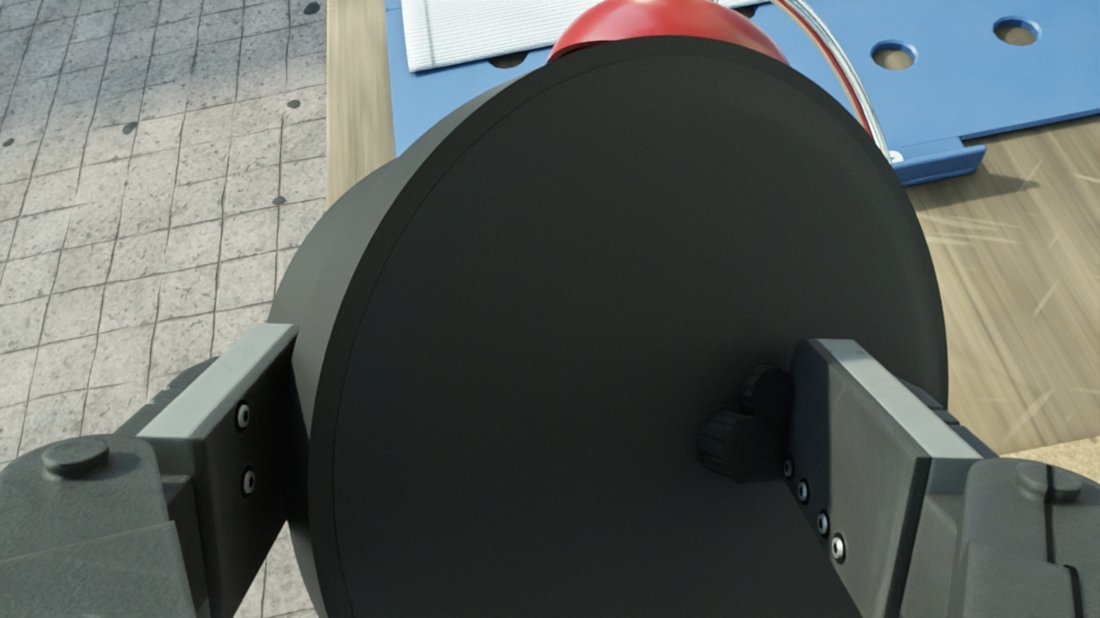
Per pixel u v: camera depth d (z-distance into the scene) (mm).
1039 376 310
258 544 90
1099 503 65
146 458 68
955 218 354
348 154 421
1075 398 303
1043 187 357
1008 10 412
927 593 75
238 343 98
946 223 353
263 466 91
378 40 468
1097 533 61
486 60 440
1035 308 325
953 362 317
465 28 449
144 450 69
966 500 65
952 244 347
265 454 91
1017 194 356
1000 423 302
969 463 75
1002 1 416
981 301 330
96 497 62
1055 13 407
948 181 365
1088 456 286
